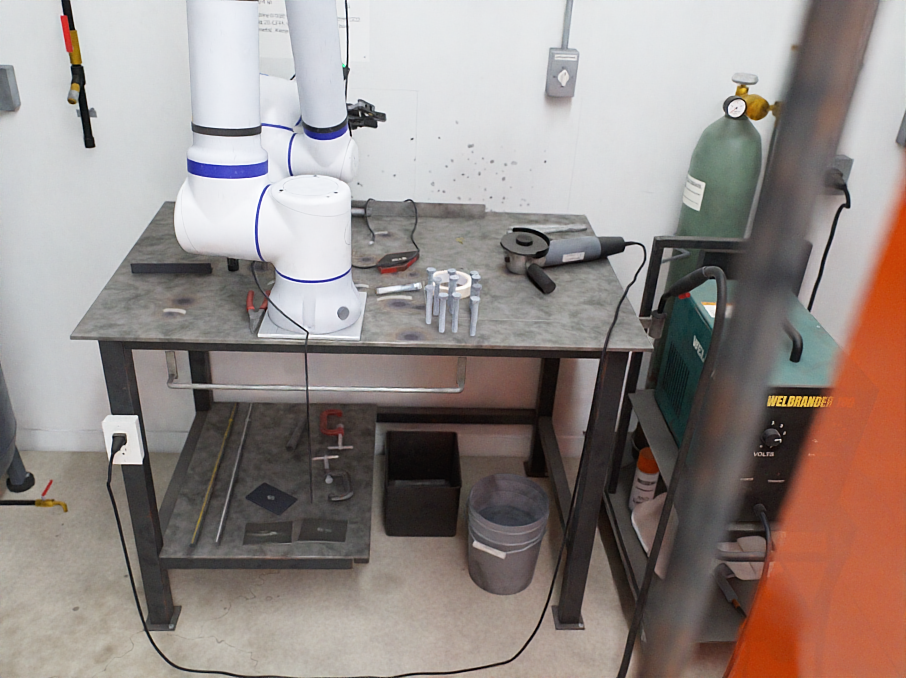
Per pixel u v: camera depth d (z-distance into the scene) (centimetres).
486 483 233.7
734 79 201.3
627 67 220.8
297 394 267.9
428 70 218.7
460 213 231.3
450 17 212.3
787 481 177.4
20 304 247.0
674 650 38.5
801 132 26.5
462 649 213.0
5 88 210.7
